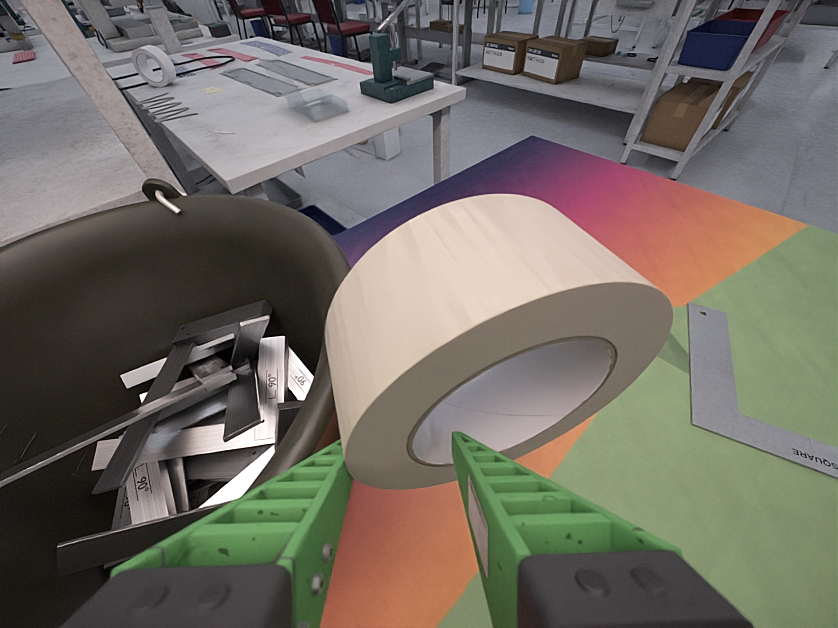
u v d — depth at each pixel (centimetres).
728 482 32.1
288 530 6.4
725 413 36.2
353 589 28.5
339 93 95.1
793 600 26.4
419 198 69.9
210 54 141.9
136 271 29.7
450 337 7.3
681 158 191.0
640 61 276.0
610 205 64.2
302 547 6.0
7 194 47.1
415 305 8.3
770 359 40.5
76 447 22.5
